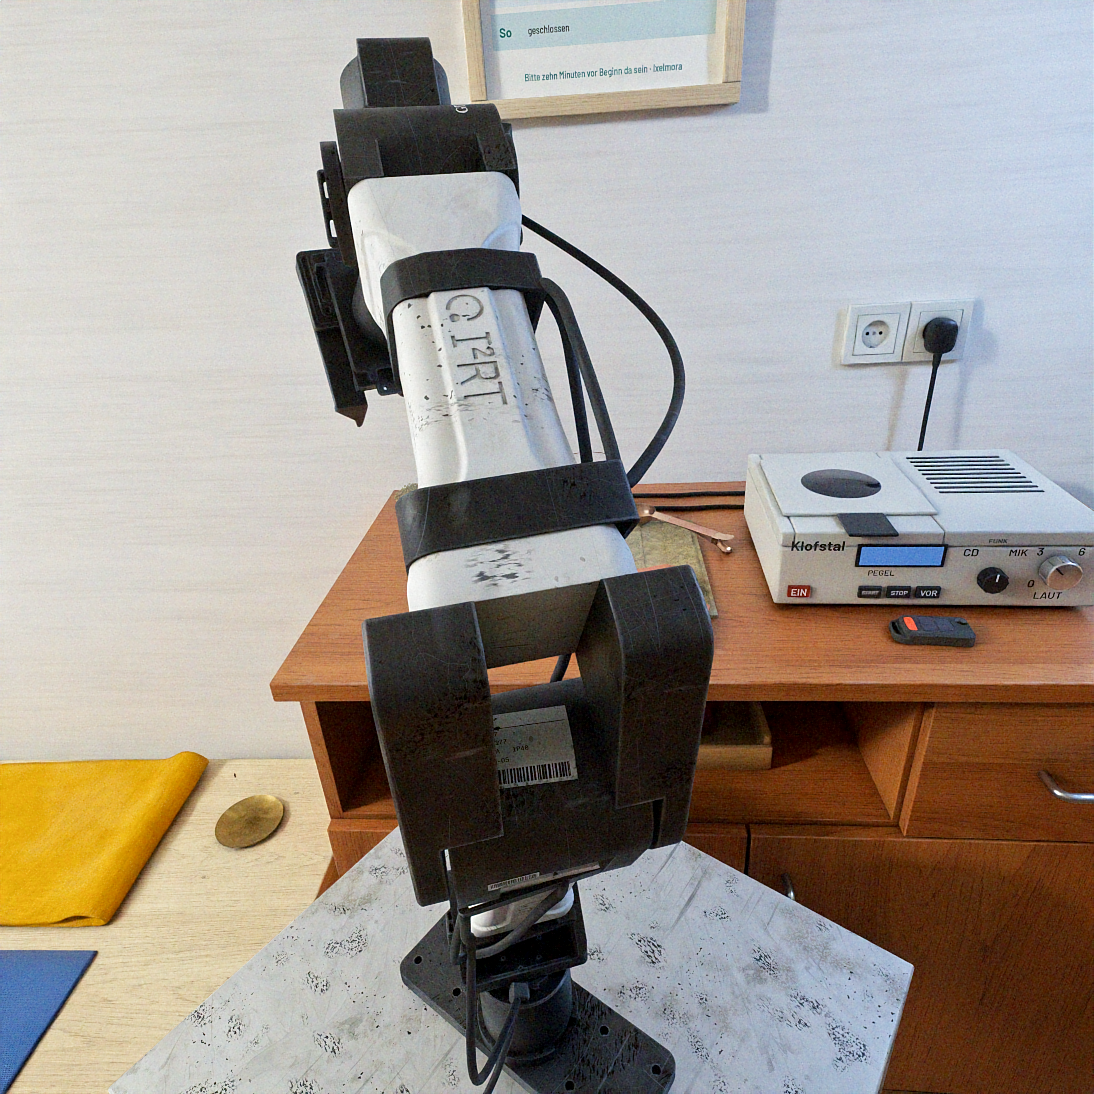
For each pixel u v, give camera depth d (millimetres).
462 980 447
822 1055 480
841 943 546
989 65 899
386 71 345
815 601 803
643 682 190
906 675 702
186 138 992
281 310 1090
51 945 1158
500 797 221
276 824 1334
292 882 1230
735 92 910
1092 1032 938
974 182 957
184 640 1393
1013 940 870
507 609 198
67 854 1296
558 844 226
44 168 1021
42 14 939
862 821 824
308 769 1464
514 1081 476
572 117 950
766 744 888
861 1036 489
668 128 949
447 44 923
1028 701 694
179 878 1252
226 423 1180
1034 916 848
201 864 1275
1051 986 903
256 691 1441
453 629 181
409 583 196
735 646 758
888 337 1044
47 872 1264
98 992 1086
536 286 254
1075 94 908
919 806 782
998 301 1021
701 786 878
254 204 1024
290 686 745
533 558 197
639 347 1081
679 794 225
